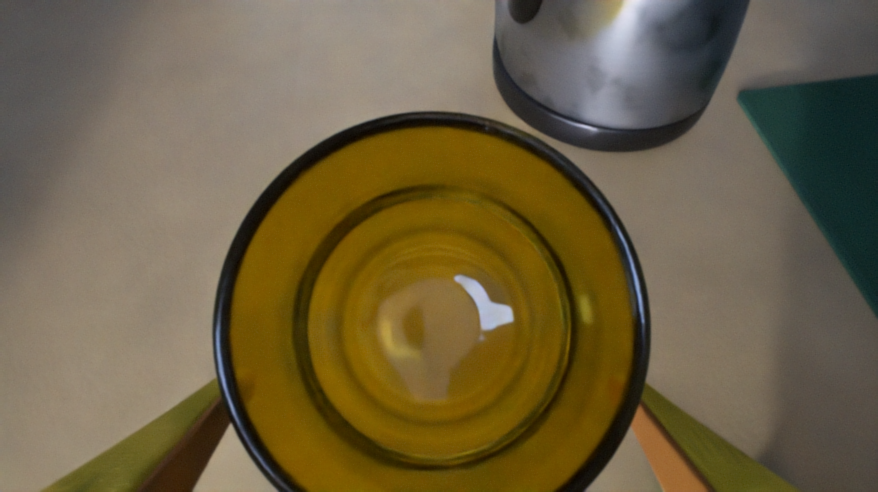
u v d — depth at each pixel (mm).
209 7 440
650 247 333
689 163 368
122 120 377
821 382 292
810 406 285
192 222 335
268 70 405
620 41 305
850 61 424
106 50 412
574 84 335
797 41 435
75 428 272
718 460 89
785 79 412
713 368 295
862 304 317
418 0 451
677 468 92
